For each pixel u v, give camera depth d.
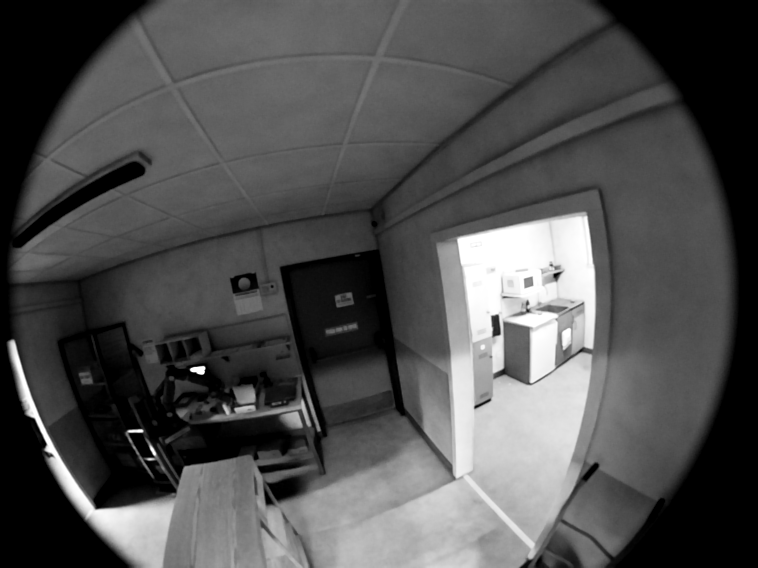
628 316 0.499
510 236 3.349
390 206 2.240
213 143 0.779
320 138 1.005
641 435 0.401
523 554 0.830
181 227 1.686
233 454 2.159
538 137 0.658
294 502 1.730
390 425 2.870
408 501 1.651
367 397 3.147
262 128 0.800
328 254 2.705
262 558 0.542
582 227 2.995
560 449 1.669
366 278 3.057
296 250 2.613
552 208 0.714
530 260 3.487
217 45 0.335
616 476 0.453
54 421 0.851
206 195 1.268
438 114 0.917
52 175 0.330
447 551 1.071
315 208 2.291
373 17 0.373
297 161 1.196
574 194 0.610
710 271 0.214
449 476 1.847
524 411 2.454
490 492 1.520
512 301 3.408
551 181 0.695
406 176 1.785
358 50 0.496
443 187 1.374
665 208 0.324
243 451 2.185
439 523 1.351
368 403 3.156
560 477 1.360
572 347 3.138
